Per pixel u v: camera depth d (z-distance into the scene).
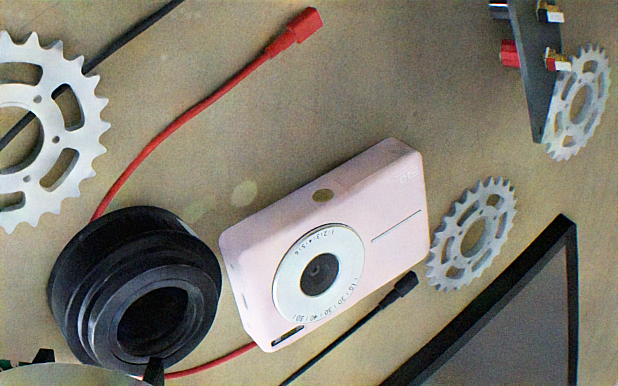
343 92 0.276
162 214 0.269
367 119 0.288
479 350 0.398
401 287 0.347
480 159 0.324
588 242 0.408
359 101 0.281
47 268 0.279
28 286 0.281
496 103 0.308
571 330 0.438
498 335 0.398
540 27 0.266
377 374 0.391
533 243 0.378
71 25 0.230
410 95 0.288
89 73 0.241
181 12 0.239
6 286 0.278
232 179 0.283
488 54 0.290
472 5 0.273
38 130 0.247
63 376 0.194
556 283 0.394
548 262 0.377
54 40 0.232
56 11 0.226
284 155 0.284
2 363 0.297
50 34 0.230
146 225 0.260
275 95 0.268
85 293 0.258
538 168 0.345
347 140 0.290
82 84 0.237
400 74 0.280
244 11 0.245
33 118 0.241
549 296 0.399
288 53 0.259
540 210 0.366
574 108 0.331
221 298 0.316
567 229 0.367
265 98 0.267
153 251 0.254
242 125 0.270
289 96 0.270
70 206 0.267
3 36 0.221
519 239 0.373
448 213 0.336
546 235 0.375
